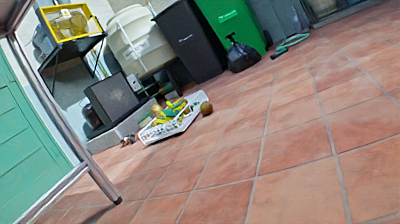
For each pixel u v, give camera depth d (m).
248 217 0.471
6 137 1.512
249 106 1.103
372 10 1.622
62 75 2.148
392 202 0.303
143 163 1.142
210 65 2.473
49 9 1.721
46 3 2.043
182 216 0.587
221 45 2.680
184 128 1.313
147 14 2.503
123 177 1.109
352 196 0.366
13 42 0.659
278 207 0.449
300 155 0.566
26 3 0.574
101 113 1.864
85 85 2.369
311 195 0.428
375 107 0.551
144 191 0.842
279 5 2.470
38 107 1.829
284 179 0.518
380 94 0.587
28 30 1.910
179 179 0.794
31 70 0.710
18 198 1.429
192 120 1.401
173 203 0.669
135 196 0.839
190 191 0.690
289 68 1.336
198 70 2.540
